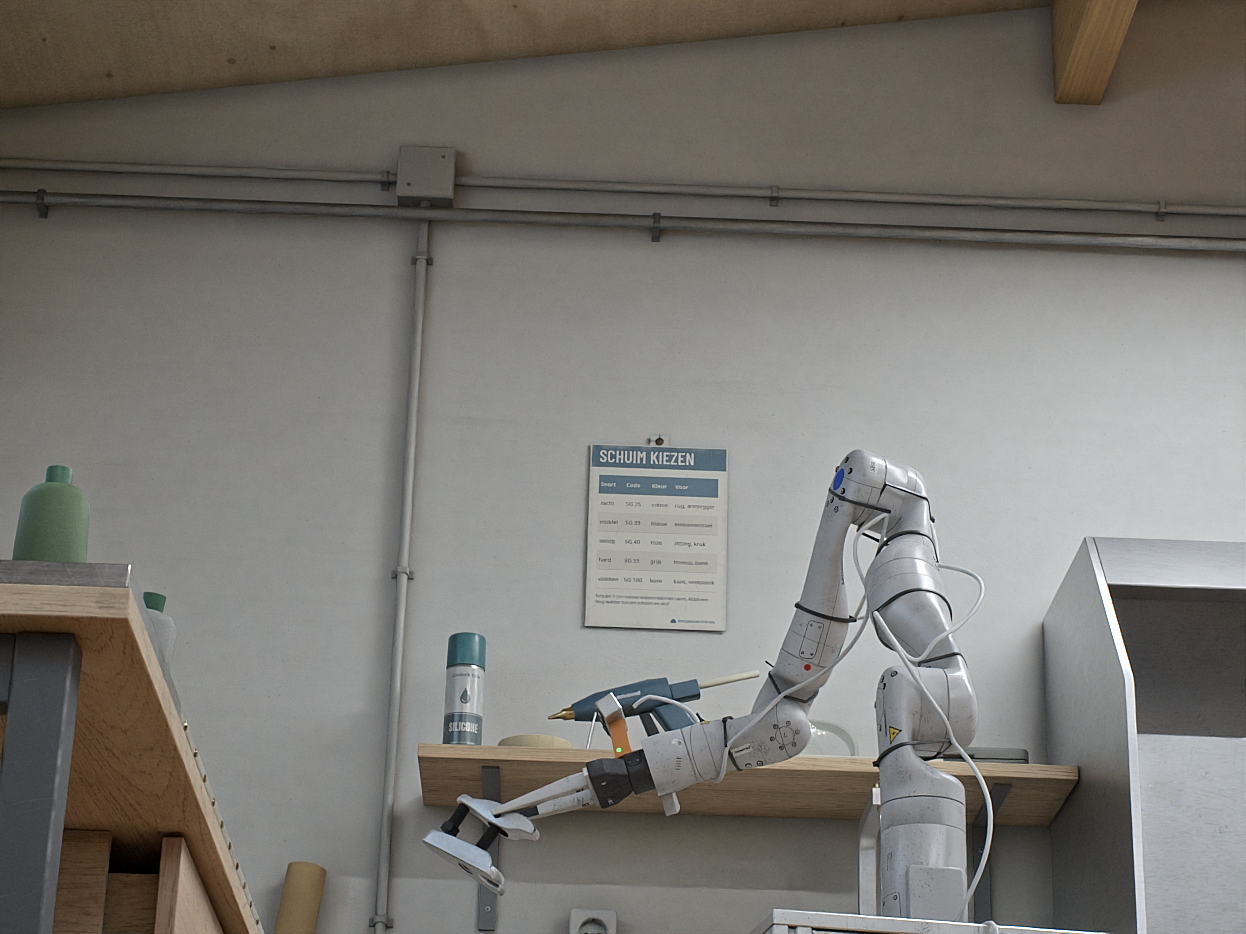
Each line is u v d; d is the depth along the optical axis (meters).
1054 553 4.146
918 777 2.948
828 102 4.448
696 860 3.937
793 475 4.182
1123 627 3.979
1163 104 4.468
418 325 4.238
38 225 4.309
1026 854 3.957
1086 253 4.353
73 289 4.266
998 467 4.200
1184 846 3.851
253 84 4.422
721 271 4.318
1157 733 3.916
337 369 4.227
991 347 4.281
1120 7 4.198
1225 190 4.408
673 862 3.935
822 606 3.355
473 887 3.910
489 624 4.069
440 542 4.119
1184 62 4.501
